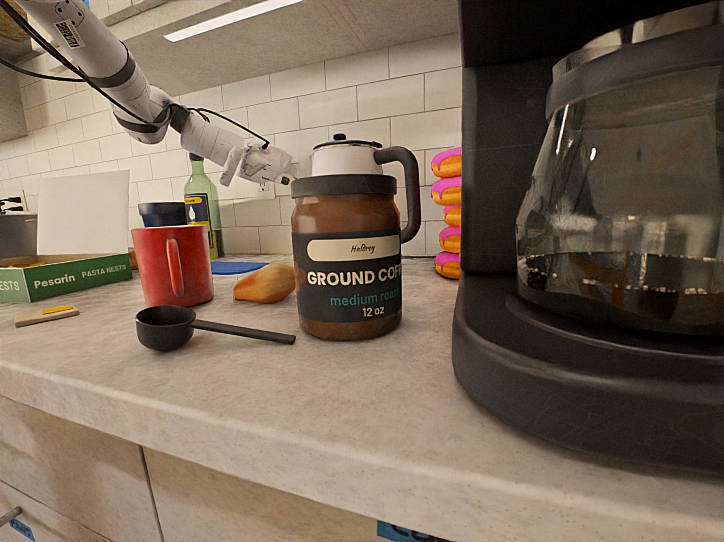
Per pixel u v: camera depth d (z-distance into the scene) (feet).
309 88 2.469
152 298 1.170
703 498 0.341
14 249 3.006
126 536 0.889
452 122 2.174
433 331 0.883
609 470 0.390
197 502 0.730
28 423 0.964
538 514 0.371
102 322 1.076
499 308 0.643
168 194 3.177
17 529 1.277
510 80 0.838
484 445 0.447
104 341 0.899
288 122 2.584
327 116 2.464
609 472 0.387
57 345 0.879
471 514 0.401
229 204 2.944
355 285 0.792
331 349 0.793
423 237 2.397
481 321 0.574
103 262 1.724
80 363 0.759
